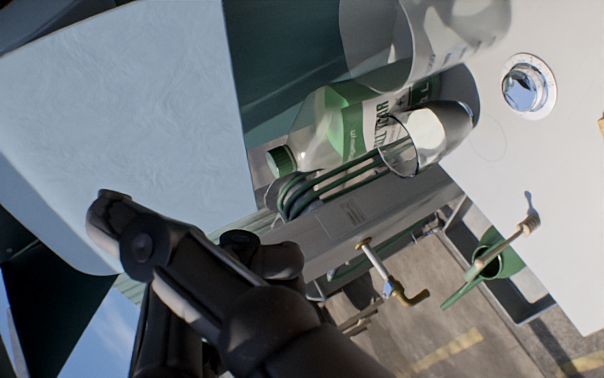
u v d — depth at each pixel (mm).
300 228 936
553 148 361
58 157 197
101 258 290
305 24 434
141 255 68
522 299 1168
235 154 283
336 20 453
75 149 200
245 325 57
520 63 353
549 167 376
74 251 273
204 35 194
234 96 240
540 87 335
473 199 521
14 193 202
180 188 278
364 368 53
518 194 436
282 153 451
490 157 457
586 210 348
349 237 924
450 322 2633
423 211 1082
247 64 436
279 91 498
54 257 454
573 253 383
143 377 57
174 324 70
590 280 369
